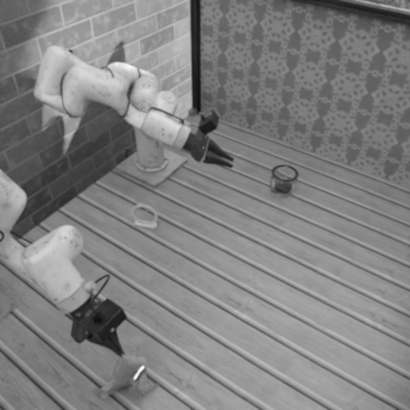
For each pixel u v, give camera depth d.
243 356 0.959
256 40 1.440
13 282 1.127
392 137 1.341
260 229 1.269
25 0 1.131
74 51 1.350
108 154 1.712
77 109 1.150
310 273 1.139
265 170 1.488
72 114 1.157
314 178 1.450
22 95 1.256
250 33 1.438
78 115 1.167
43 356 0.962
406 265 1.151
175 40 1.764
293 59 1.397
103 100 1.158
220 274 1.142
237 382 0.912
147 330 1.015
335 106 1.404
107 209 1.346
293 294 1.088
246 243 1.227
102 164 1.706
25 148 1.348
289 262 1.170
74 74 1.114
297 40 1.348
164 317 1.042
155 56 1.700
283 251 1.201
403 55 1.172
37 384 0.910
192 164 1.520
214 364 0.945
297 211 1.326
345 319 1.026
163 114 1.166
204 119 1.133
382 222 1.282
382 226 1.269
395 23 1.135
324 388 0.895
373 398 0.874
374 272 1.135
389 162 1.400
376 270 1.140
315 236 1.243
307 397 0.882
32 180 1.429
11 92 1.219
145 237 1.251
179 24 1.740
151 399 0.885
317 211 1.324
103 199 1.382
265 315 1.042
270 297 1.082
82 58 1.391
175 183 1.440
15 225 1.445
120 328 1.019
